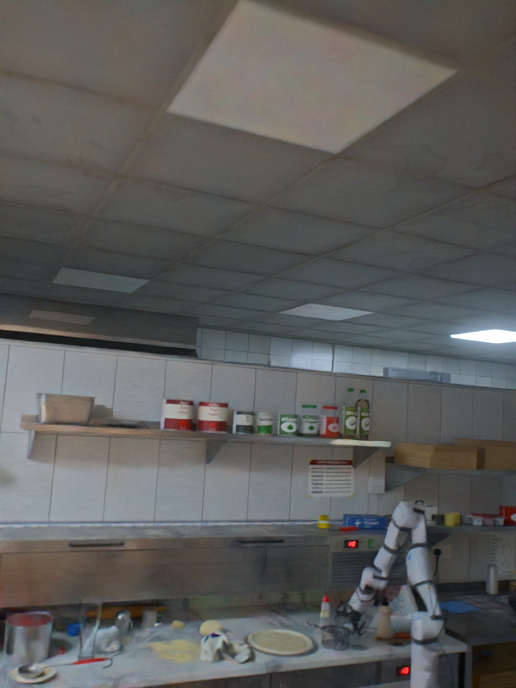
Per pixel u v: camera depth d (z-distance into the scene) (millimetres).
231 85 1711
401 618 3284
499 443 3773
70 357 3150
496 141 1947
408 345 6932
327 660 2658
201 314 5671
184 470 3334
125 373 3252
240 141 2058
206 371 3426
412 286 4019
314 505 3619
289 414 3350
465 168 2161
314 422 3440
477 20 1379
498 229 2787
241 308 5209
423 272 3640
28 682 2231
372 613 3344
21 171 2445
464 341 6349
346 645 2774
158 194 2608
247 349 6735
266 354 6818
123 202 2736
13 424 3021
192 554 2921
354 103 1766
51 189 2628
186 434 3064
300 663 2608
